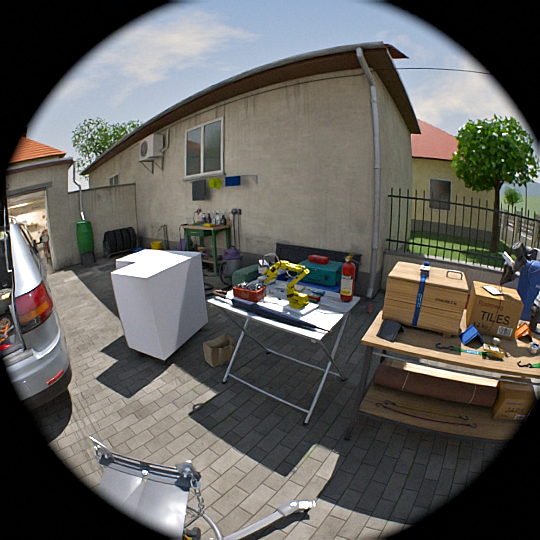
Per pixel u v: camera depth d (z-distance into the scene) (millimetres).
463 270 2853
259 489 961
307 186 3512
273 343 2402
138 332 1913
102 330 2434
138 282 1740
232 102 3845
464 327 1058
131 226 6635
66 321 2510
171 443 1212
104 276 4353
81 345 2079
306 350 2278
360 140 2897
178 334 2105
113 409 1381
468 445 978
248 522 748
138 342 1956
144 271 1849
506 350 794
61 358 1163
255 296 1599
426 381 1176
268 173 3822
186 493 394
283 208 3831
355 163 3030
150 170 5791
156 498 358
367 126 2783
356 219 3232
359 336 2466
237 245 4562
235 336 2520
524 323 862
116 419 1297
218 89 3456
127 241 6035
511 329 851
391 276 1107
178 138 4878
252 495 920
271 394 1728
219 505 837
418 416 1060
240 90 3523
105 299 3284
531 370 608
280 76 3014
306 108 3166
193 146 4643
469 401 1000
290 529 710
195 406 1565
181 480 428
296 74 2934
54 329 1208
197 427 1377
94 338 2251
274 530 705
